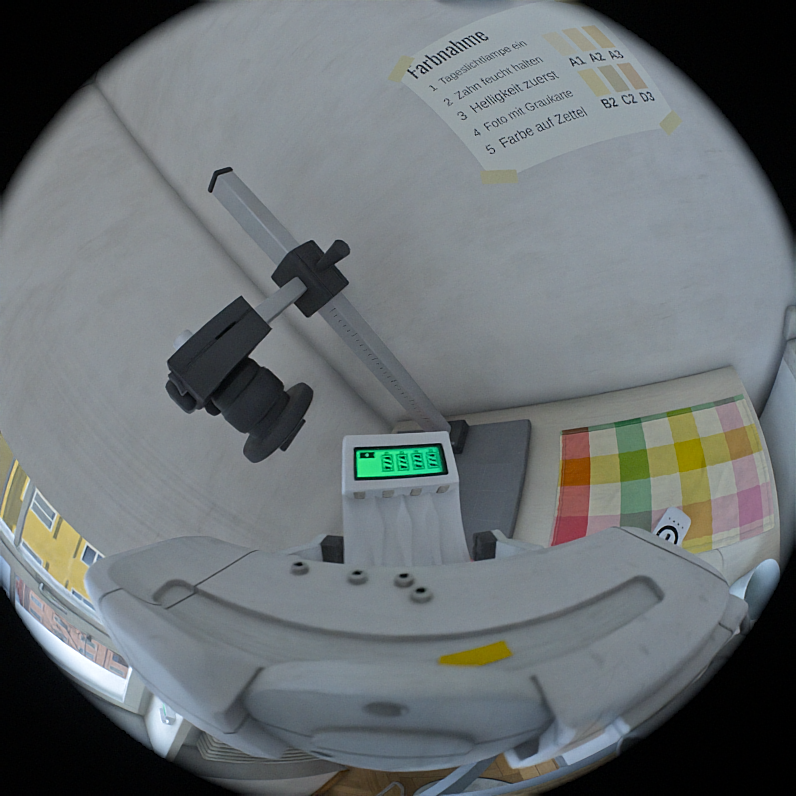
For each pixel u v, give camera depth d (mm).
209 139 234
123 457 273
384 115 186
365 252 369
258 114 196
